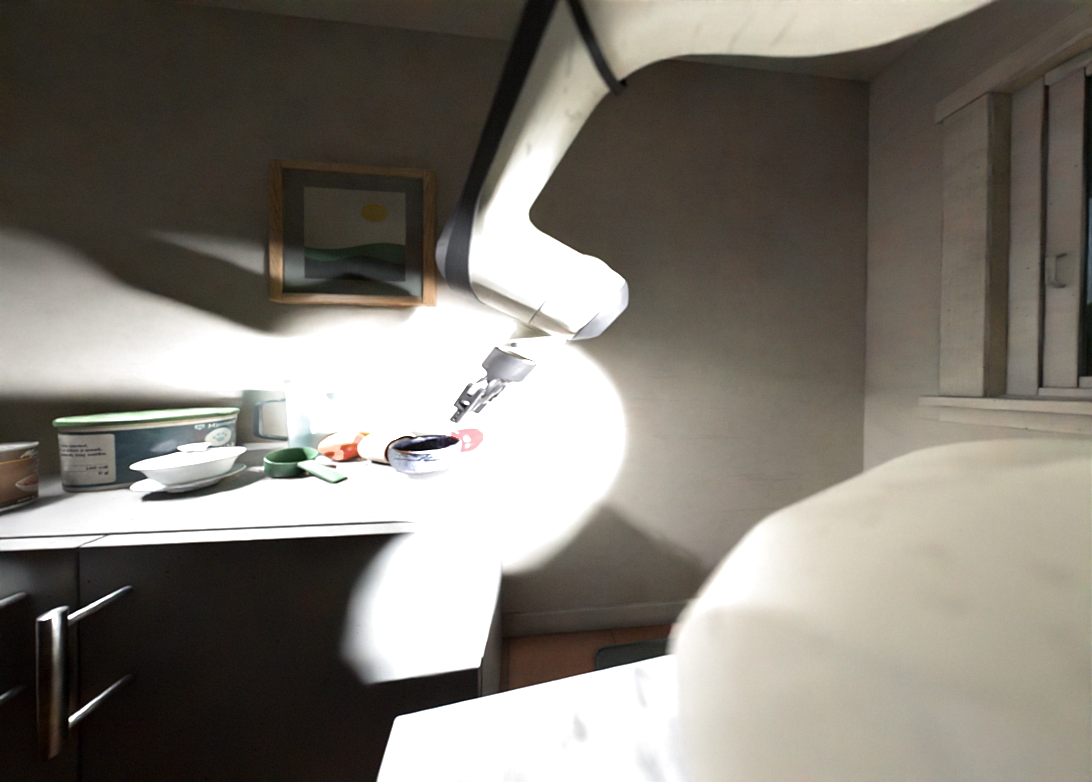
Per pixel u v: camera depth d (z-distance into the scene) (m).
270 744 0.243
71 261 0.585
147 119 0.595
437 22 0.631
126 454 0.349
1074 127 0.498
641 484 0.704
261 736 0.243
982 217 0.561
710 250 0.715
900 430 0.689
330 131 0.629
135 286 0.596
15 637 0.225
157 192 0.598
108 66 0.588
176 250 0.603
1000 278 0.561
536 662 0.606
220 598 0.239
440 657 0.256
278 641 0.243
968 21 0.588
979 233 0.565
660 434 0.708
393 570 0.252
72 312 0.586
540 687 0.220
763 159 0.726
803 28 0.077
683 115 0.705
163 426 0.370
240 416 0.617
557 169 0.677
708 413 0.719
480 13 0.615
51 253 0.581
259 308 0.619
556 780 0.169
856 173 0.752
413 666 0.254
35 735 0.227
